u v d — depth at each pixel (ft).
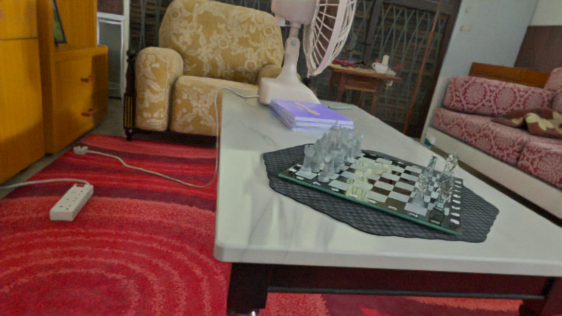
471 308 3.576
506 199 2.260
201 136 6.710
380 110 10.700
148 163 5.702
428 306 3.494
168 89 6.237
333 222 1.579
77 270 3.172
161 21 9.063
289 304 3.201
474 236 1.659
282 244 1.343
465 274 1.639
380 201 1.794
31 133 4.529
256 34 8.335
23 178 4.619
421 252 1.458
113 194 4.568
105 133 6.771
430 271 1.600
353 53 10.016
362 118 4.153
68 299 2.850
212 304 3.048
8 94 3.970
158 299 3.003
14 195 4.168
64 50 5.354
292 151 2.449
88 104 6.332
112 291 3.004
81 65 5.860
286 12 3.743
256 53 8.266
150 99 6.092
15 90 4.092
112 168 5.303
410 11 9.851
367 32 9.823
